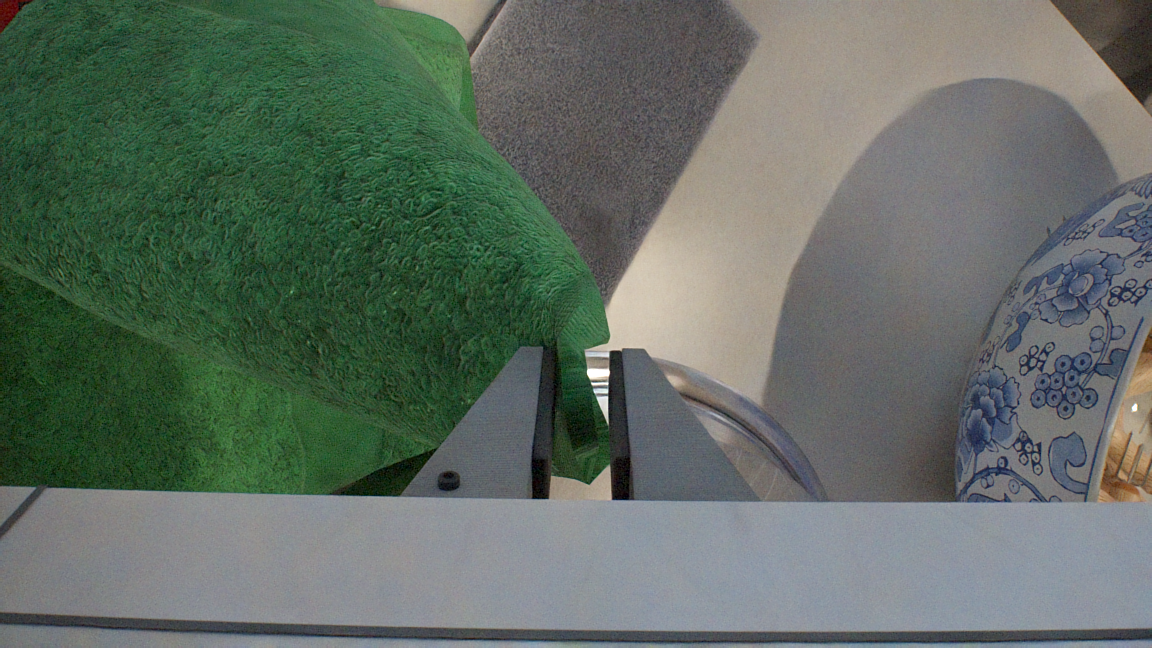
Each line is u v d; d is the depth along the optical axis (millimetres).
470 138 188
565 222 347
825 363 447
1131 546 60
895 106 440
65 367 239
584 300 142
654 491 107
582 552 59
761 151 401
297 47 204
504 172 180
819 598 55
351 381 169
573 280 147
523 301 150
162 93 196
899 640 51
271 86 193
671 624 53
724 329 409
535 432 122
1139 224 402
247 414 285
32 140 194
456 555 58
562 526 61
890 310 465
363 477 323
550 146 338
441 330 158
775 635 52
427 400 162
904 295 469
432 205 164
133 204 184
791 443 440
